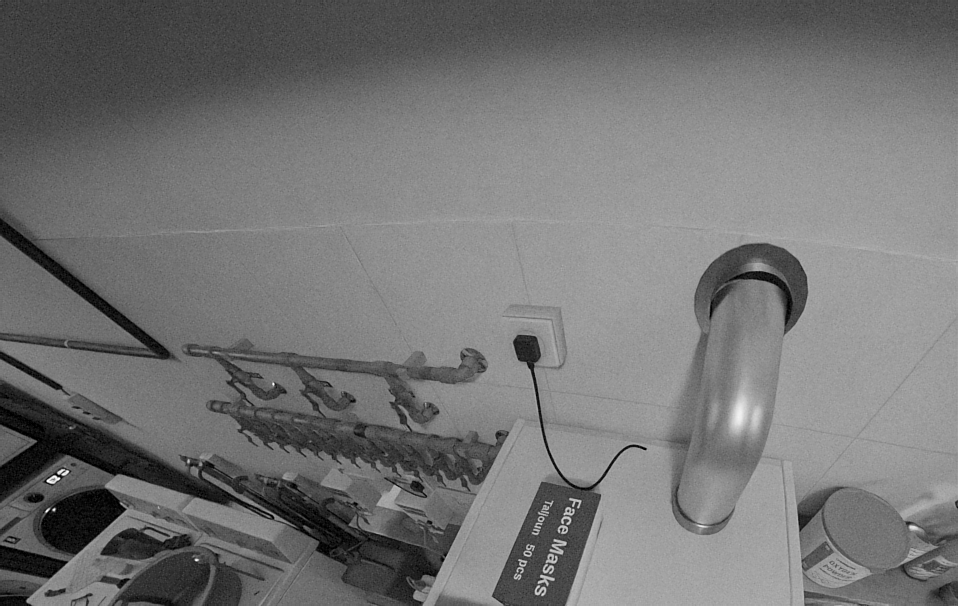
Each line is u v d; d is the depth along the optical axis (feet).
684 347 1.638
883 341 1.354
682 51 0.822
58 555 5.577
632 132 1.000
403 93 1.007
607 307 1.546
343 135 1.137
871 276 1.163
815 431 1.884
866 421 1.731
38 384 4.502
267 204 1.415
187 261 1.765
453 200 1.281
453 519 4.724
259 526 4.151
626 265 1.360
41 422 5.661
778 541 1.765
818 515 2.165
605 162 1.085
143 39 0.963
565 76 0.913
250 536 4.136
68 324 2.722
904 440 1.768
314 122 1.112
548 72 0.911
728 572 1.675
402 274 1.595
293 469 4.773
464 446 2.568
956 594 2.208
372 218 1.398
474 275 1.533
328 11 0.860
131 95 1.111
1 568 4.978
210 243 1.628
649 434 2.253
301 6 0.857
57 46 1.006
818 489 2.322
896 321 1.271
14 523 5.058
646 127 0.982
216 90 1.064
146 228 1.643
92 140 1.279
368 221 1.413
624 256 1.330
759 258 1.200
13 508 4.993
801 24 0.734
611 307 1.542
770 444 2.064
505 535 1.820
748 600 1.589
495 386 2.179
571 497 1.629
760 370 1.201
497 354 1.938
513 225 1.306
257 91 1.052
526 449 2.174
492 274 1.512
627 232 1.248
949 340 1.271
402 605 5.573
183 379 3.137
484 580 1.672
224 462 5.353
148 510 4.708
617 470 2.061
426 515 3.974
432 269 1.543
